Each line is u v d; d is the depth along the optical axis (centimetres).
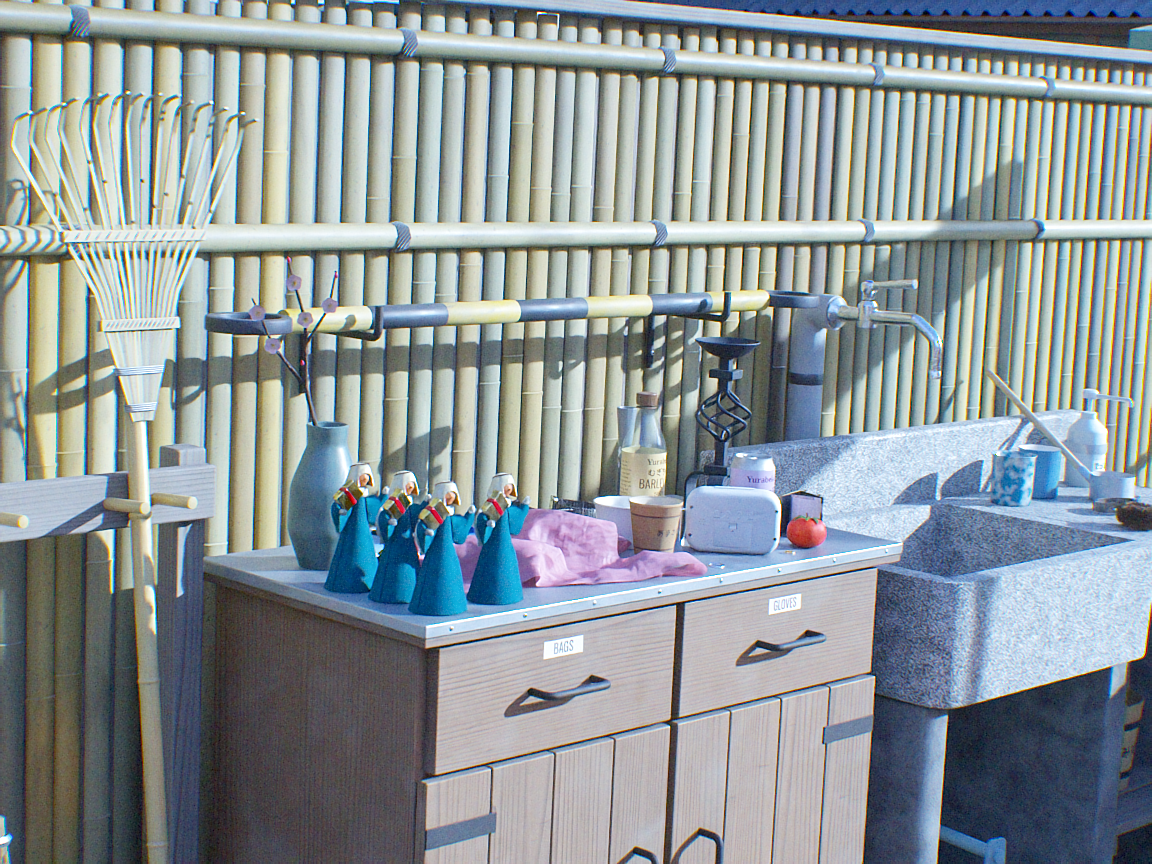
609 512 316.9
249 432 312.3
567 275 353.6
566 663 286.5
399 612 272.3
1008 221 433.5
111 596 300.1
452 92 330.4
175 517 285.7
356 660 279.5
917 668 338.4
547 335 351.7
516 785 283.0
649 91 360.0
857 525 386.0
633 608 292.0
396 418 331.0
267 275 311.1
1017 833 393.2
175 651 291.5
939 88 411.6
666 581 297.2
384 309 308.6
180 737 293.8
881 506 397.0
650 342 366.7
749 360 386.1
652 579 298.1
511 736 281.2
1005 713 393.3
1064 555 359.0
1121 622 368.5
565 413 356.5
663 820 304.3
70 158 269.6
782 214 388.0
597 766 293.3
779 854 323.7
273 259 311.2
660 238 362.1
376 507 284.6
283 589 285.6
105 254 291.6
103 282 273.0
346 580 281.6
